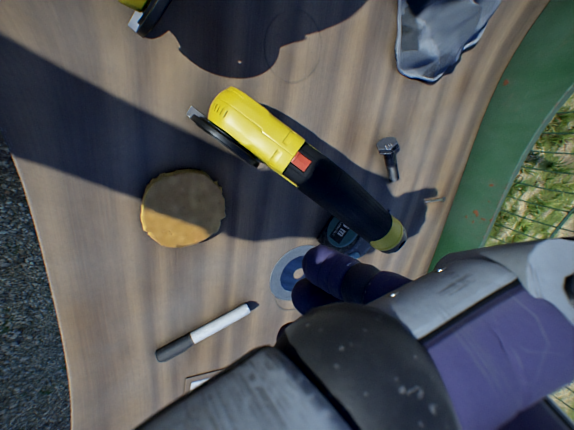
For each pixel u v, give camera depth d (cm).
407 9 35.6
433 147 49.4
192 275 38.0
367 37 35.6
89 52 24.6
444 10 35.2
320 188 26.2
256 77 31.6
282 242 42.7
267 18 29.7
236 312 42.4
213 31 28.0
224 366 47.7
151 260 34.6
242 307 42.8
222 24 28.1
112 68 25.6
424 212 55.7
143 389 41.9
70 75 24.6
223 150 33.2
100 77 25.5
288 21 30.8
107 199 29.7
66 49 24.0
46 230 28.3
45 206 27.5
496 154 50.9
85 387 37.4
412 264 61.2
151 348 39.6
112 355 37.3
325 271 10.3
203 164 32.8
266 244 41.5
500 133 50.1
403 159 47.2
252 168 35.7
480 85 48.5
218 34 28.3
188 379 44.8
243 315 42.6
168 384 43.7
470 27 35.9
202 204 33.4
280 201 39.6
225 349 46.2
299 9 30.8
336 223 43.1
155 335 39.1
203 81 29.4
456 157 53.5
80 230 29.7
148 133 29.0
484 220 53.6
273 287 45.4
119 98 26.7
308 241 45.0
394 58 38.7
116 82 26.2
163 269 35.7
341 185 26.3
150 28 20.4
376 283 8.9
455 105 47.7
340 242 41.3
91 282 32.3
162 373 42.3
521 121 47.8
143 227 31.8
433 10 35.2
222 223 36.9
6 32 22.9
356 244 39.9
